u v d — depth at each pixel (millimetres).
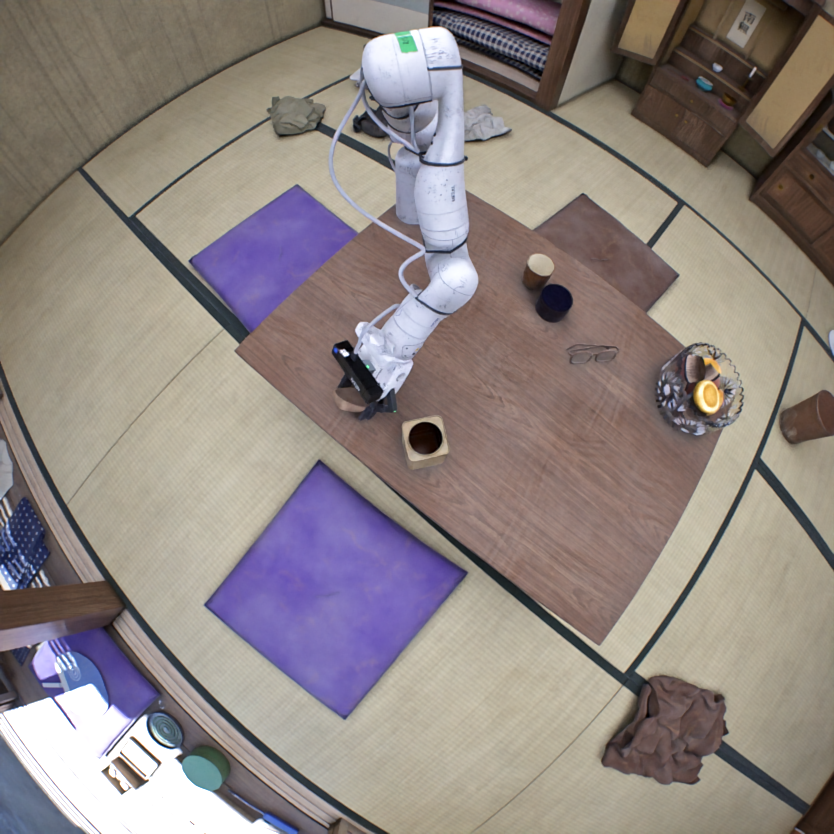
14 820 903
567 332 910
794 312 1375
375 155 1473
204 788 804
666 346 913
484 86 1654
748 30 954
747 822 785
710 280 1377
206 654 991
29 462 1109
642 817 849
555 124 1585
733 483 1162
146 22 1124
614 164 1526
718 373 764
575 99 1669
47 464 1109
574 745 944
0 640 523
